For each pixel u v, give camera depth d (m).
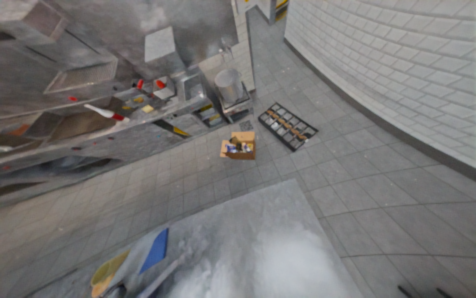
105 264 0.824
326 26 1.865
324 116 1.872
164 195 1.971
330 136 1.718
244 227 0.764
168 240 0.852
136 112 1.629
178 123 1.740
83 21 1.273
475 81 1.130
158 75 1.690
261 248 0.705
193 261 0.767
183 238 0.831
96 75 1.301
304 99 2.102
